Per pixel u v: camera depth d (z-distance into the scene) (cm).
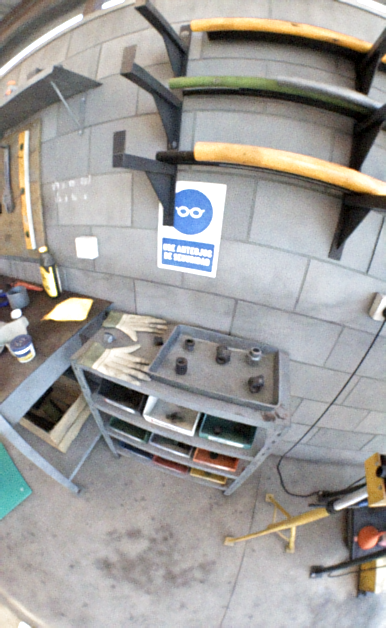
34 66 35.6
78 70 39.1
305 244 57.6
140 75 25.5
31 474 87.6
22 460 92.8
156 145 53.9
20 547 48.0
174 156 46.2
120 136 31.7
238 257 66.5
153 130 51.3
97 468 102.9
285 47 25.3
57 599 30.5
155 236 70.8
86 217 73.8
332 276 59.5
